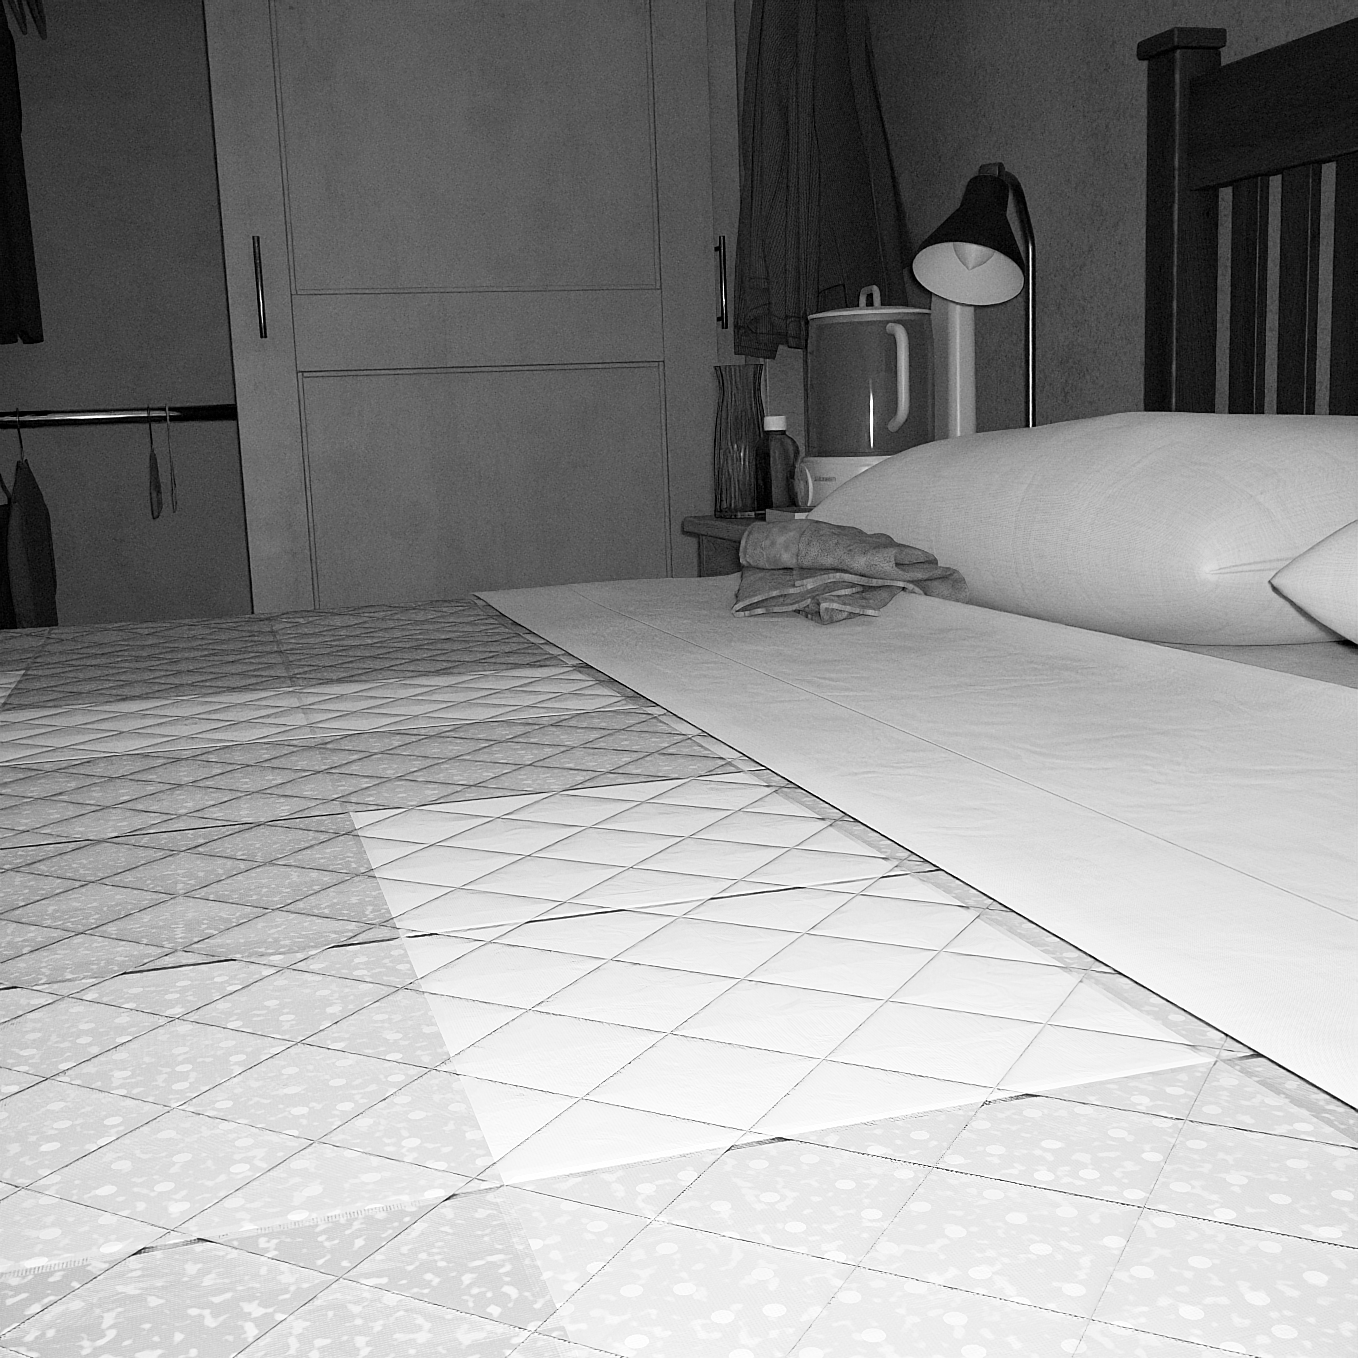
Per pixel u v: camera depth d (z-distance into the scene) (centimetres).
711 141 295.1
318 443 279.8
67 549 335.5
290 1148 38.5
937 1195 35.0
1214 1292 30.8
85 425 304.8
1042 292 216.5
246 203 269.6
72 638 136.9
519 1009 47.1
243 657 122.8
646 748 83.4
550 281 287.3
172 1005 48.5
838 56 246.0
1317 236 157.2
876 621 122.0
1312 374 159.4
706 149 290.8
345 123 273.3
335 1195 36.1
